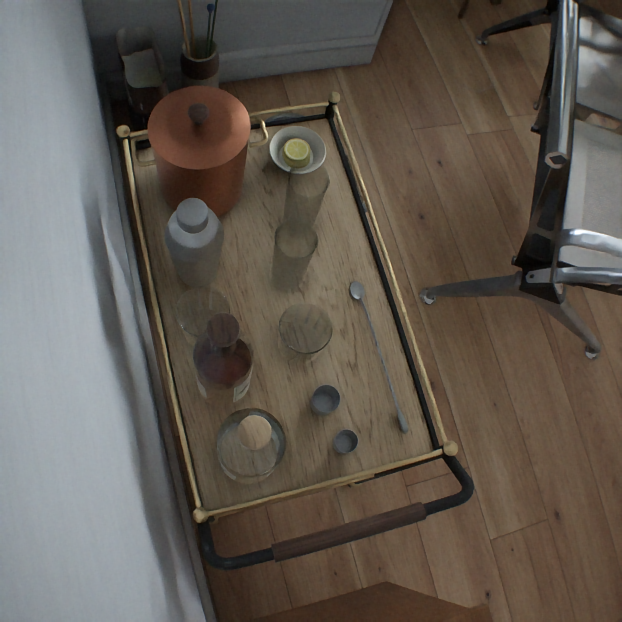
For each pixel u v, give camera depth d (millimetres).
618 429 1844
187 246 881
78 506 452
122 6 1658
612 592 1672
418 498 1713
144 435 1107
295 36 1986
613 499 1768
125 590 545
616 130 1805
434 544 1676
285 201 1109
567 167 1228
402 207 2009
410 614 1015
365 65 2190
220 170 932
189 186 962
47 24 790
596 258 1578
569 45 1303
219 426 969
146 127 1804
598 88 1791
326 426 988
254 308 1038
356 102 2128
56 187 674
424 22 2301
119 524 613
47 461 395
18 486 319
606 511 1754
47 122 681
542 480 1766
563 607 1647
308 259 1078
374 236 1963
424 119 2138
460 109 2173
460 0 2373
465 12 2351
